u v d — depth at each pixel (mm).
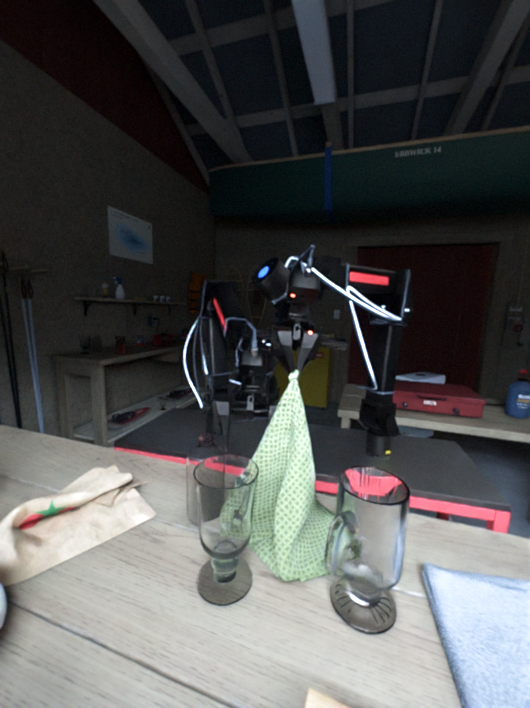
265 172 2477
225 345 832
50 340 2154
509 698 255
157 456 759
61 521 453
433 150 1993
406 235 3551
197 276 3807
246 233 4169
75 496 453
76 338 2349
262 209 2632
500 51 1550
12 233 1873
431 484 636
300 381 3767
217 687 265
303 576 370
